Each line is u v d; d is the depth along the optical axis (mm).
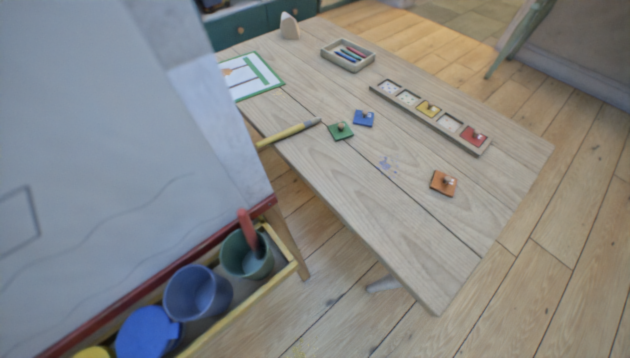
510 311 745
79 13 143
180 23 183
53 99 157
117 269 270
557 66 1498
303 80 655
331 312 753
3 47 129
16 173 164
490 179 467
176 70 201
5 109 143
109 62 167
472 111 587
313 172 477
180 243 316
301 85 642
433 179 457
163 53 187
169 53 190
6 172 159
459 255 381
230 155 292
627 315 727
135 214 248
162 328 295
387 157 499
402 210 429
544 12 1347
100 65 164
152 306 310
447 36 1847
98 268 253
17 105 146
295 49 754
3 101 140
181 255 330
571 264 828
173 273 329
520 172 478
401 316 744
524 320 729
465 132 524
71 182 192
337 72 678
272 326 729
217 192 311
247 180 337
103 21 152
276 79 653
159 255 303
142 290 307
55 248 211
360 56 714
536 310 745
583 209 960
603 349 676
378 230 407
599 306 745
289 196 1000
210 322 357
